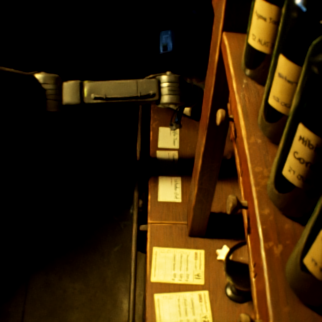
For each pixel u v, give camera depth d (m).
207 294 0.999
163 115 1.400
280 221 0.432
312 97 0.335
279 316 0.364
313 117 0.344
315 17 0.373
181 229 1.120
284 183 0.412
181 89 0.994
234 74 0.590
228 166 1.271
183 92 1.003
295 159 0.384
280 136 0.490
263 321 0.381
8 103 0.854
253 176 0.470
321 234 0.313
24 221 2.167
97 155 2.492
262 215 0.437
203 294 0.999
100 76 2.978
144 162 2.476
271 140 0.502
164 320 0.951
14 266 1.991
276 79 0.450
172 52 1.597
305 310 0.367
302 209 0.418
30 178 2.355
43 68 3.023
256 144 0.503
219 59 0.710
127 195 2.317
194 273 1.035
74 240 2.115
